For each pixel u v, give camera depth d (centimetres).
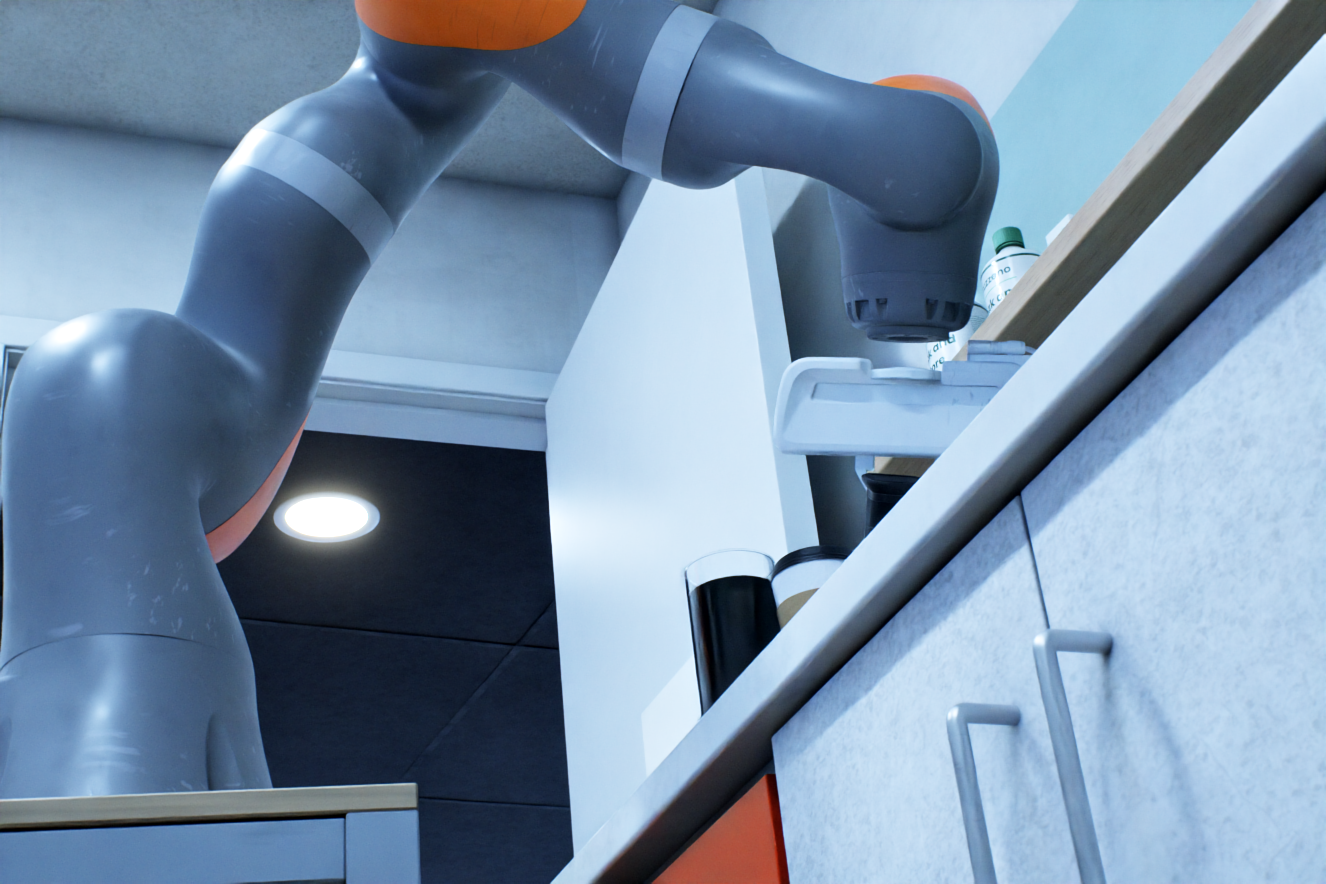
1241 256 74.8
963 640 93.7
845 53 249.3
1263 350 73.2
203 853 101.4
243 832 102.2
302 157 139.1
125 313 133.3
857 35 246.1
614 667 262.0
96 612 121.9
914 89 141.2
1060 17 196.9
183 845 101.5
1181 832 75.3
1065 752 77.5
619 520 265.2
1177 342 78.7
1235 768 72.4
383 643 499.9
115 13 290.5
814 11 260.8
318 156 139.3
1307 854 68.1
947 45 221.1
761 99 139.1
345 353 304.1
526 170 332.2
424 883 683.1
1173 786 76.1
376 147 141.9
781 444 143.8
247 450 136.7
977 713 87.2
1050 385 84.2
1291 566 70.4
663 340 251.7
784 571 125.4
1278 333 72.4
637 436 259.9
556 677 529.4
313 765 572.4
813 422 143.4
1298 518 70.3
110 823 101.7
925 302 139.7
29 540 125.1
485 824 632.6
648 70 141.6
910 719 98.2
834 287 245.5
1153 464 79.5
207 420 131.9
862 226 140.8
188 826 102.1
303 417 143.5
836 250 246.0
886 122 135.9
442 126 149.7
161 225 307.4
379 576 465.4
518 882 691.5
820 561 124.5
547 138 325.1
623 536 262.7
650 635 247.2
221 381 134.5
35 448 126.6
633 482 260.0
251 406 137.8
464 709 543.5
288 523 437.2
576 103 143.5
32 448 126.8
